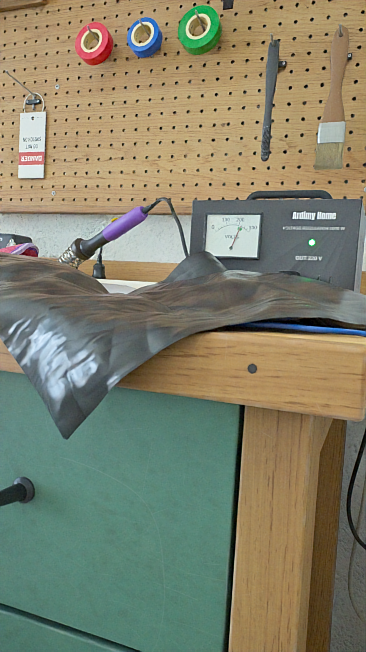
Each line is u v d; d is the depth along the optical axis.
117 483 0.373
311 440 0.323
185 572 0.357
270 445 0.331
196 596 0.354
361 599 0.847
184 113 0.895
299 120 0.825
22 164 1.017
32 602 0.406
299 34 0.820
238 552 0.342
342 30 0.764
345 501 0.848
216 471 0.345
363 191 0.795
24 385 0.400
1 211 1.044
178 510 0.356
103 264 0.926
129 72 0.930
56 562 0.396
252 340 0.281
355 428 0.837
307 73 0.818
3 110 1.037
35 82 1.008
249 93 0.852
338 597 0.860
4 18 1.023
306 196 0.681
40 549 0.401
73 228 1.014
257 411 0.333
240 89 0.858
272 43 0.796
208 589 0.351
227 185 0.873
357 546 0.845
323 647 0.794
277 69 0.804
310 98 0.818
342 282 0.573
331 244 0.575
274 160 0.842
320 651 0.796
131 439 0.367
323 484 0.782
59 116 0.987
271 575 0.334
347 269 0.570
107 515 0.378
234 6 0.855
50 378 0.306
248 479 0.337
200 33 0.878
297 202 0.587
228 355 0.286
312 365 0.270
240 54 0.855
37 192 1.014
